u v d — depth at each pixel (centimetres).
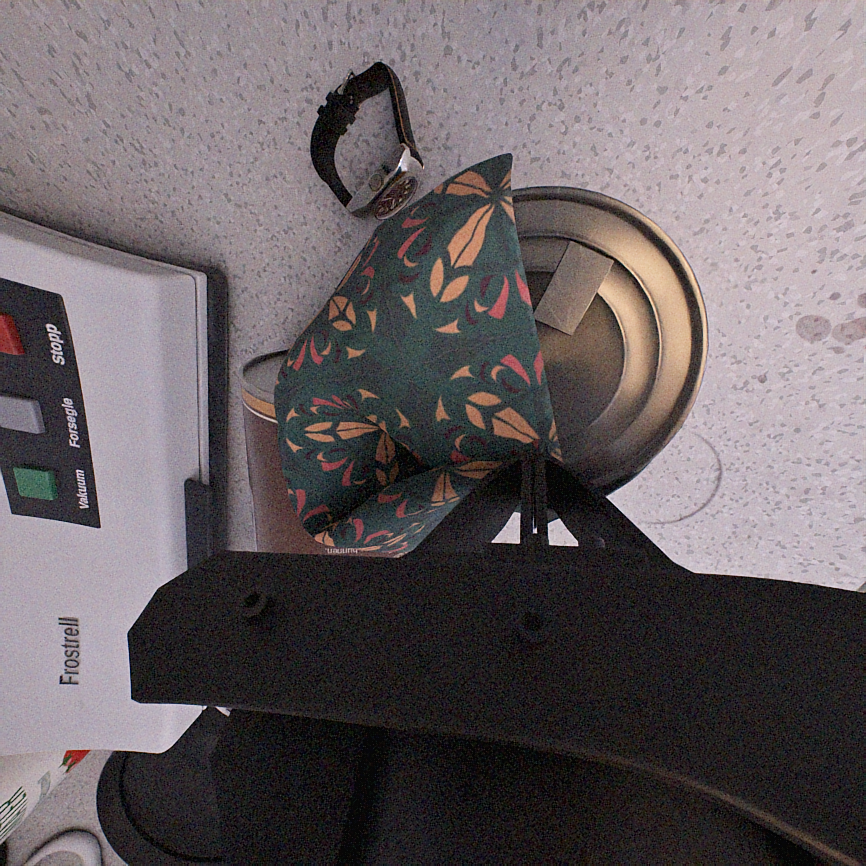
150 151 26.3
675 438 26.0
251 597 6.3
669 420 14.5
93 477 27.2
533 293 13.9
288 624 6.1
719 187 21.4
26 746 37.1
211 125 25.0
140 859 50.5
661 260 12.9
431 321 14.3
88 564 30.2
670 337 13.6
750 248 22.0
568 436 15.3
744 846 6.0
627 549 6.4
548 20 20.6
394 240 14.6
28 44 26.0
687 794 5.9
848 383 23.4
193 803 48.1
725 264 22.4
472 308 13.9
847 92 20.2
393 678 5.3
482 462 14.1
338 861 6.9
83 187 28.0
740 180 21.2
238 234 27.0
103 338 23.5
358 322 15.3
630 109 21.0
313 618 6.1
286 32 22.8
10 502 28.6
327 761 7.6
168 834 50.0
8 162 28.4
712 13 19.9
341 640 5.8
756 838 6.3
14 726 36.4
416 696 5.1
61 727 36.4
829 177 20.8
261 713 8.3
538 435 15.2
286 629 6.0
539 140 22.0
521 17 20.8
